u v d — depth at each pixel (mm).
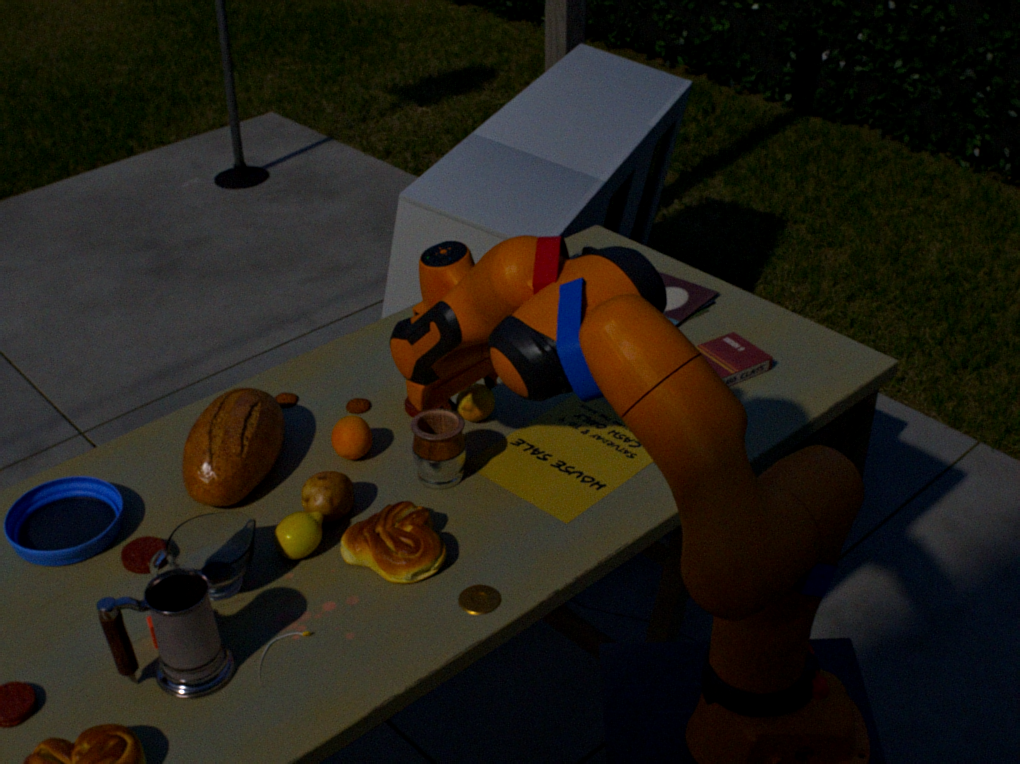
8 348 3674
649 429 1262
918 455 3178
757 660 1309
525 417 2016
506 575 1696
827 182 4596
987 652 2572
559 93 3182
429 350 1627
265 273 4057
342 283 3991
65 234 4343
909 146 4938
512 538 1762
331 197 4560
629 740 1461
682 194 4533
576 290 1346
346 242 4241
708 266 4048
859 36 4913
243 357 3614
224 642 1585
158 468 1905
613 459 1917
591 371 1299
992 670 2526
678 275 2425
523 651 2607
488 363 1953
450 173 2725
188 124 5174
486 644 1603
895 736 2385
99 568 1706
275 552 1737
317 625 1613
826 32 5038
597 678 2538
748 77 5450
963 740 2368
